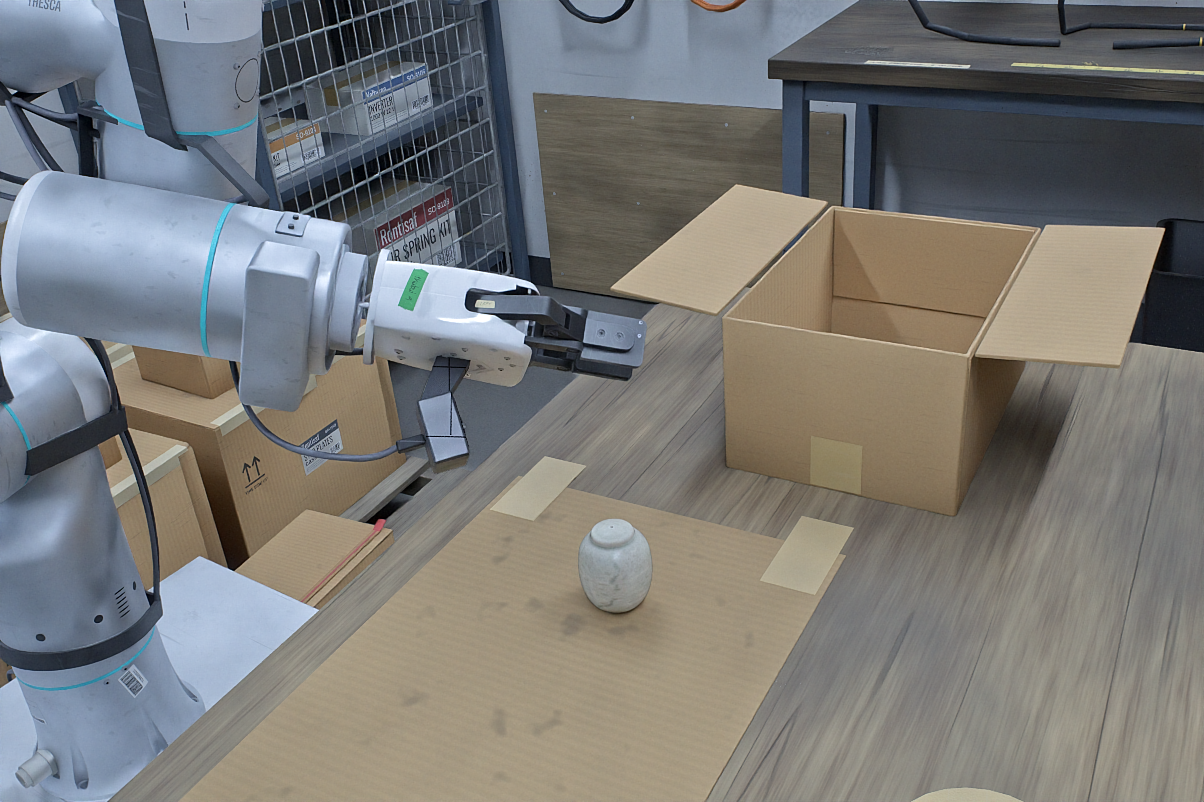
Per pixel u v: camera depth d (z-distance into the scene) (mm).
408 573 1010
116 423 1002
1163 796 747
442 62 3470
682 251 1154
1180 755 774
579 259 3552
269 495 2195
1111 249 1086
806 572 969
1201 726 795
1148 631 880
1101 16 2458
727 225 1210
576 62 3253
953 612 915
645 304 3508
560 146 3392
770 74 2358
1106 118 2132
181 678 1198
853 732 813
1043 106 2174
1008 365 1138
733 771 791
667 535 1029
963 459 1003
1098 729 799
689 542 1018
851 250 1272
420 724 849
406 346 725
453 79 3480
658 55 3123
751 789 776
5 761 1114
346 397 2335
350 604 979
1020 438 1127
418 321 701
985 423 1077
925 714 823
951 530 1007
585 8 3161
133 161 734
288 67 3390
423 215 3338
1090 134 2694
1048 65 2148
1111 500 1028
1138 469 1067
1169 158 2638
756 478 1100
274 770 820
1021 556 969
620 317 751
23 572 957
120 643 1028
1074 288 1022
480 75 3427
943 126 2848
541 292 3643
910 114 2873
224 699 889
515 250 3564
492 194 3522
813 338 1006
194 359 2108
